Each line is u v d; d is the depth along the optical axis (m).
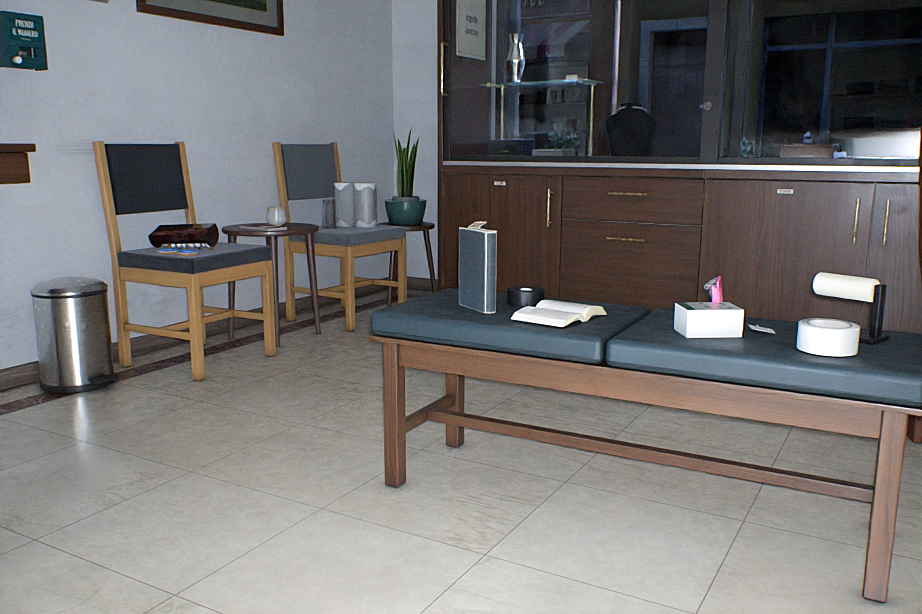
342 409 2.693
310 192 4.063
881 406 1.483
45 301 2.799
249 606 1.544
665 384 1.695
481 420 2.109
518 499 2.012
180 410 2.680
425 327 1.921
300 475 2.155
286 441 2.402
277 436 2.443
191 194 3.440
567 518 1.910
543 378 1.828
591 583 1.627
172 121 3.427
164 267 2.986
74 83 3.024
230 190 3.750
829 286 1.732
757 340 1.701
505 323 1.858
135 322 3.368
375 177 4.715
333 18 4.253
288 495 2.032
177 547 1.769
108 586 1.613
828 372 1.512
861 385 1.488
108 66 3.139
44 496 2.024
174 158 3.359
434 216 4.782
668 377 1.665
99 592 1.591
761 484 2.104
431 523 1.883
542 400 2.792
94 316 2.868
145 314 3.408
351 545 1.779
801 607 1.544
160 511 1.942
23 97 2.861
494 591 1.597
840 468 2.209
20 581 1.630
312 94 4.171
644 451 1.908
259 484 2.098
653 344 1.673
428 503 1.988
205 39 3.535
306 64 4.109
